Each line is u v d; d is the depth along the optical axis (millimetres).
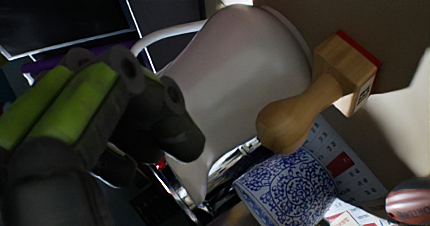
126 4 307
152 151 149
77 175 66
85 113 79
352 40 191
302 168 337
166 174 423
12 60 5156
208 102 218
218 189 411
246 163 417
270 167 346
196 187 216
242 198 392
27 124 87
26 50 332
